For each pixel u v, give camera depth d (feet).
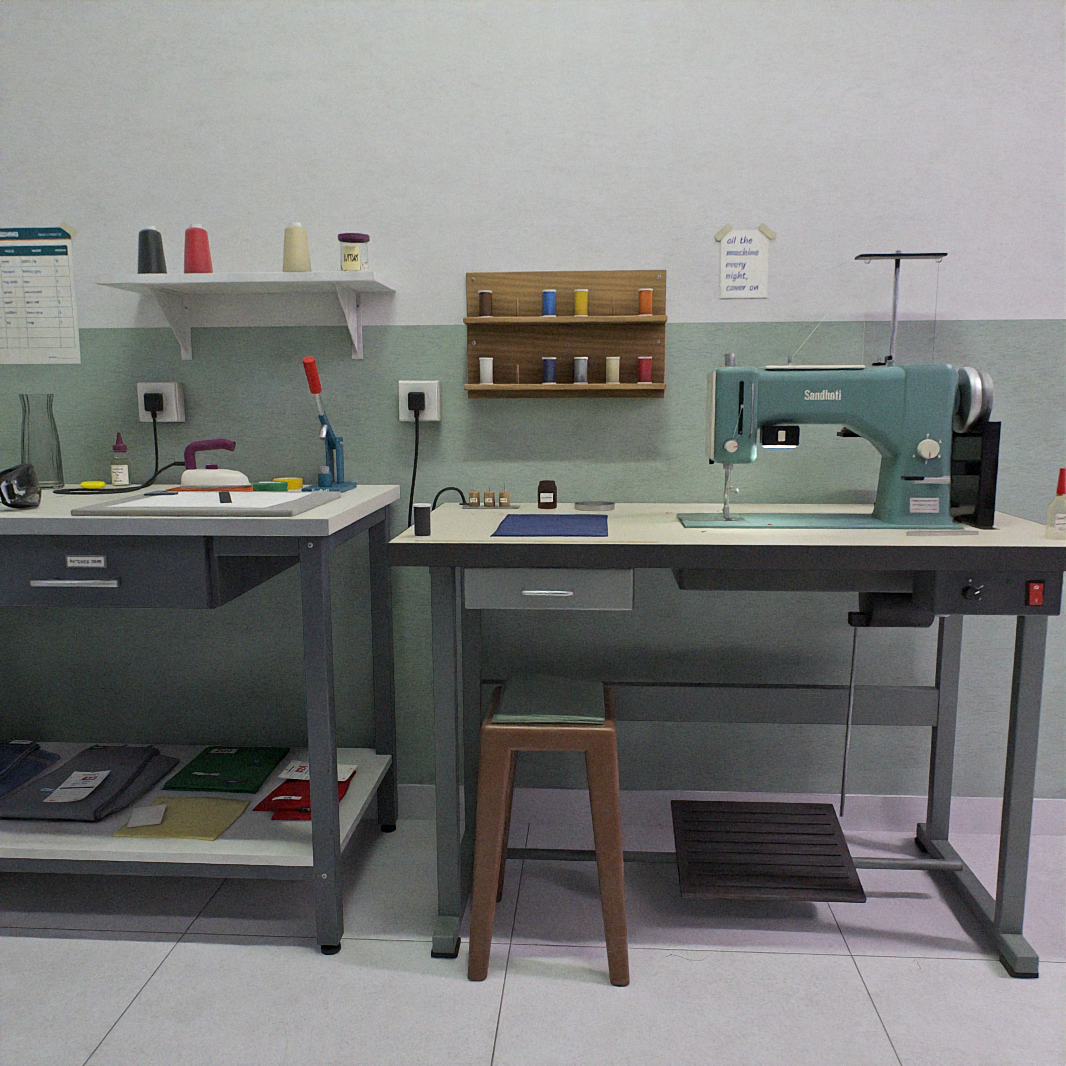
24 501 5.299
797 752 6.930
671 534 5.173
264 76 6.433
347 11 6.333
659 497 6.704
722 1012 4.926
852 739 6.888
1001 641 6.706
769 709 6.440
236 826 5.732
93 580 5.030
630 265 6.471
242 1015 4.920
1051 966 5.308
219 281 6.017
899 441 5.375
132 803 6.062
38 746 6.827
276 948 5.515
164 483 6.923
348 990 5.122
